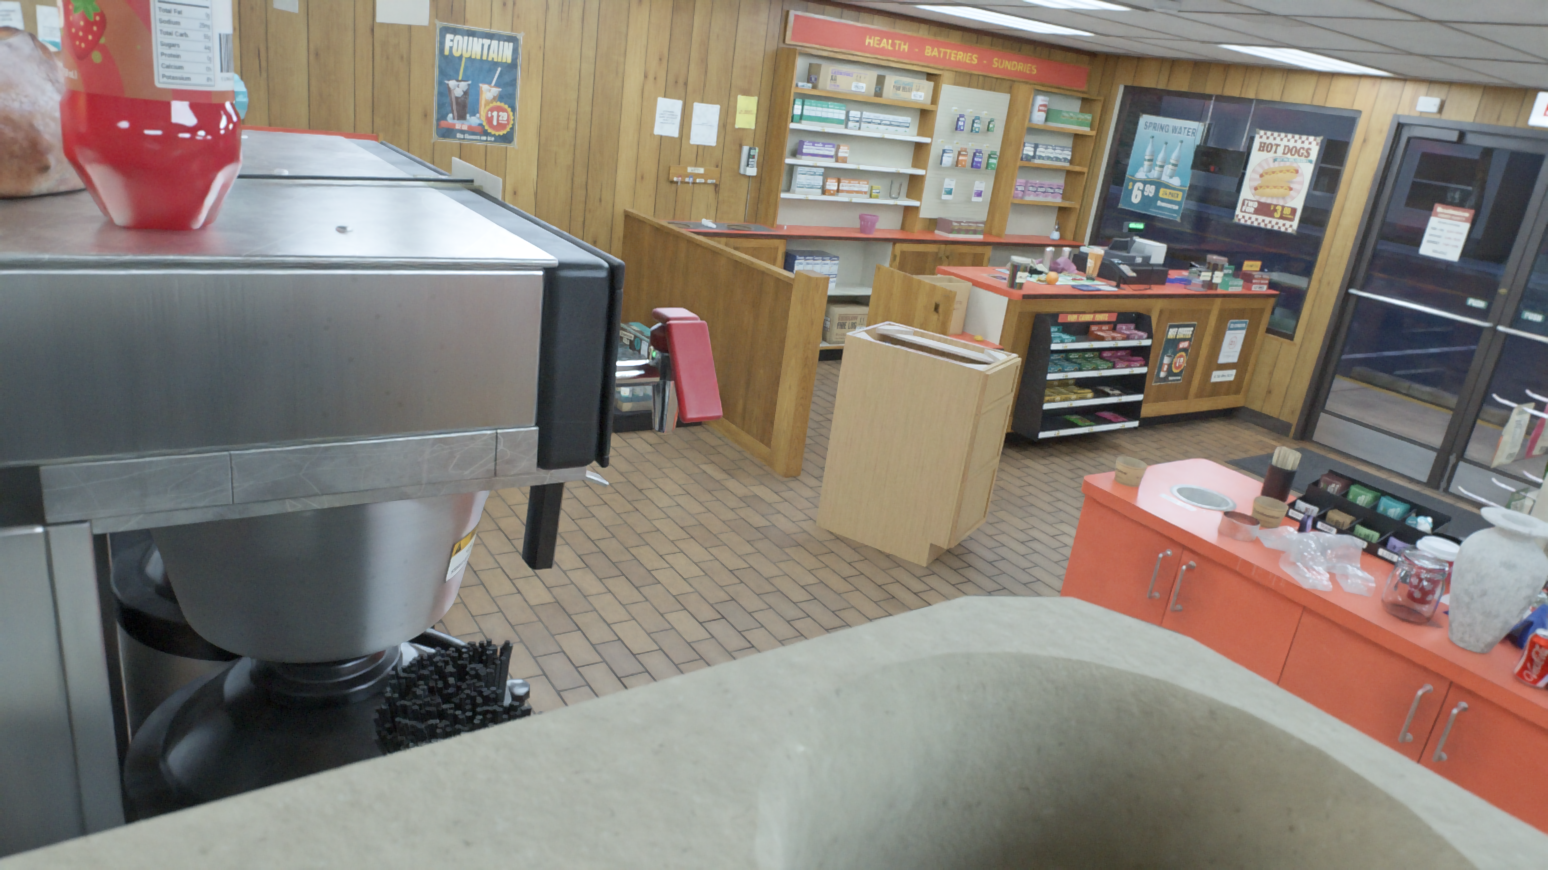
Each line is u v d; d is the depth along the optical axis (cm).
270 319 44.4
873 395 416.4
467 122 549.6
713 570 393.8
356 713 62.1
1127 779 16.4
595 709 13.7
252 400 45.2
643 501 446.5
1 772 45.0
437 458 51.0
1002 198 768.6
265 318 44.3
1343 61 547.2
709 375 56.9
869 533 432.0
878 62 660.0
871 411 418.6
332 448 47.9
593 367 53.6
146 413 43.0
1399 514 267.6
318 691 61.3
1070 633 17.5
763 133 651.7
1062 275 616.6
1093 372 572.5
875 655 16.0
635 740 13.2
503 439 52.6
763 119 648.1
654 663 327.7
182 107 43.0
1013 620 17.6
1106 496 281.8
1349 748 15.1
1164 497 282.5
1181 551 265.5
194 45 42.7
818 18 640.6
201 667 77.8
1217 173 710.9
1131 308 598.6
